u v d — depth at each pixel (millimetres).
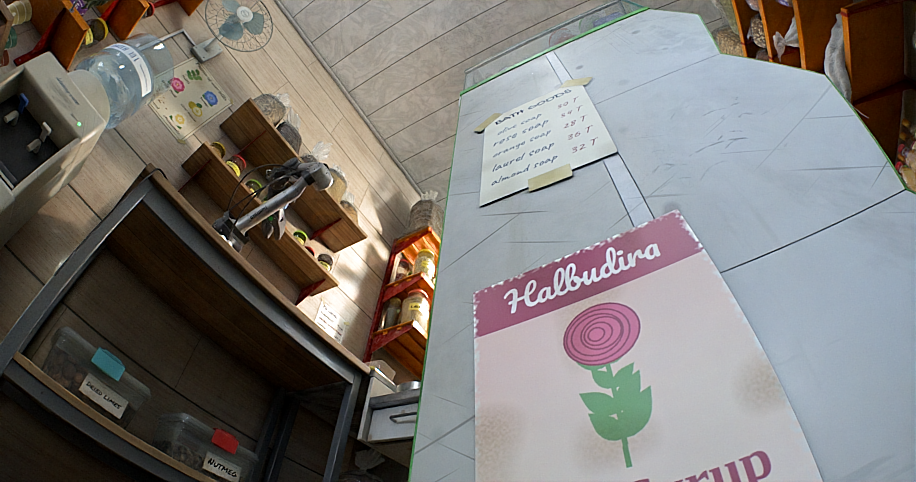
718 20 2270
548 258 301
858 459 98
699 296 204
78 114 764
